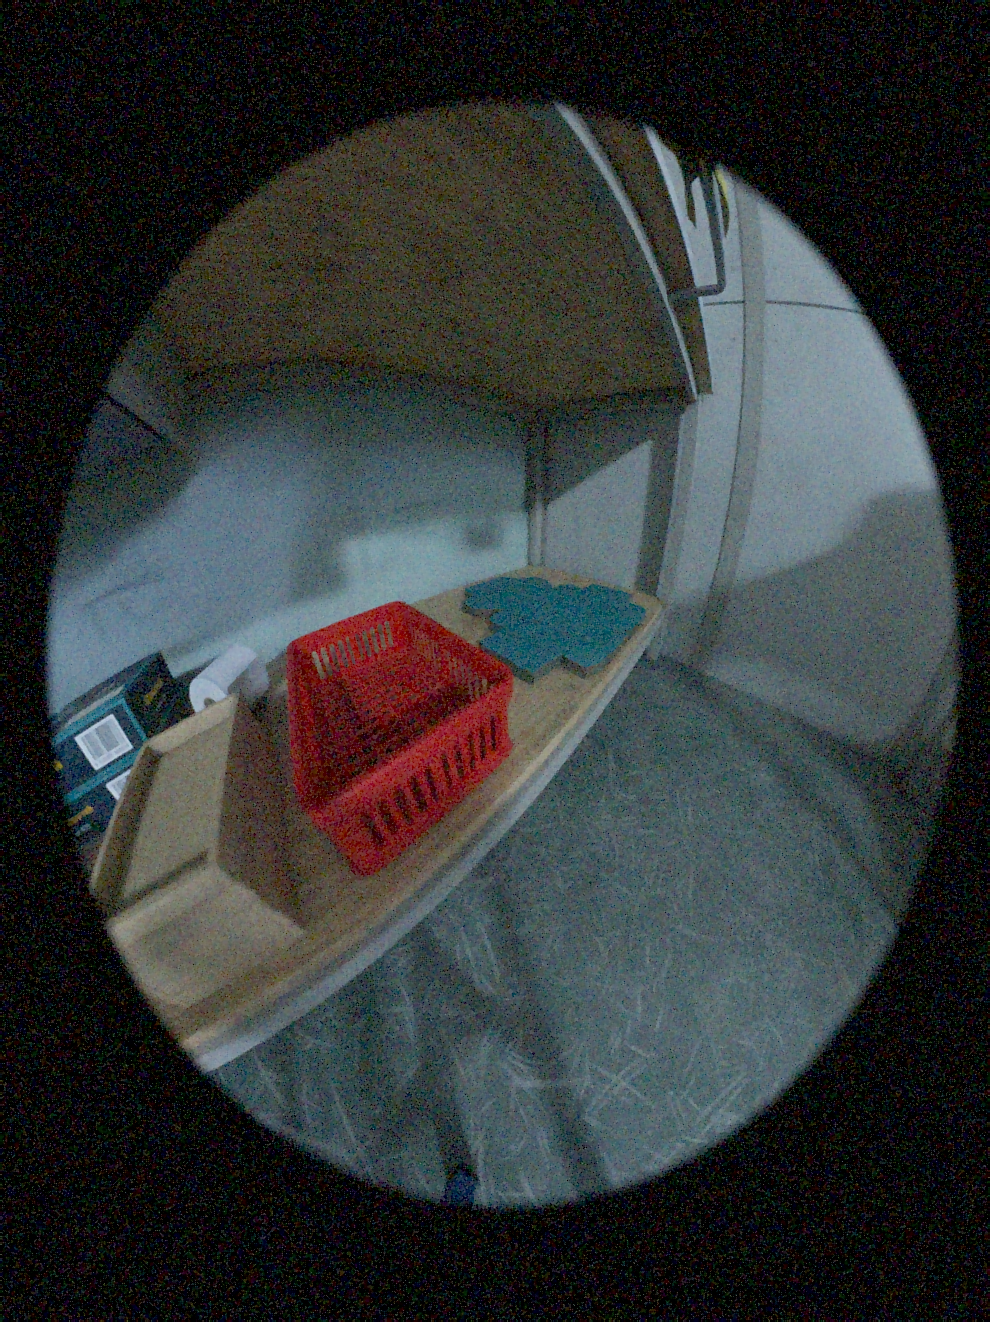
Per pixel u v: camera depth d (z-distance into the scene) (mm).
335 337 299
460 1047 171
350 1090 111
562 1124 101
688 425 508
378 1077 131
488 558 963
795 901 211
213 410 260
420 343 388
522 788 281
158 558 261
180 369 152
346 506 549
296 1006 101
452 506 777
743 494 509
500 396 702
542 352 449
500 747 271
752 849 306
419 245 169
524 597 689
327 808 134
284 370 309
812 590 431
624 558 864
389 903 168
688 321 253
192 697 248
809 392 280
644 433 659
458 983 230
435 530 761
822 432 293
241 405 299
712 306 355
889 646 271
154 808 100
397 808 188
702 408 507
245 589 427
